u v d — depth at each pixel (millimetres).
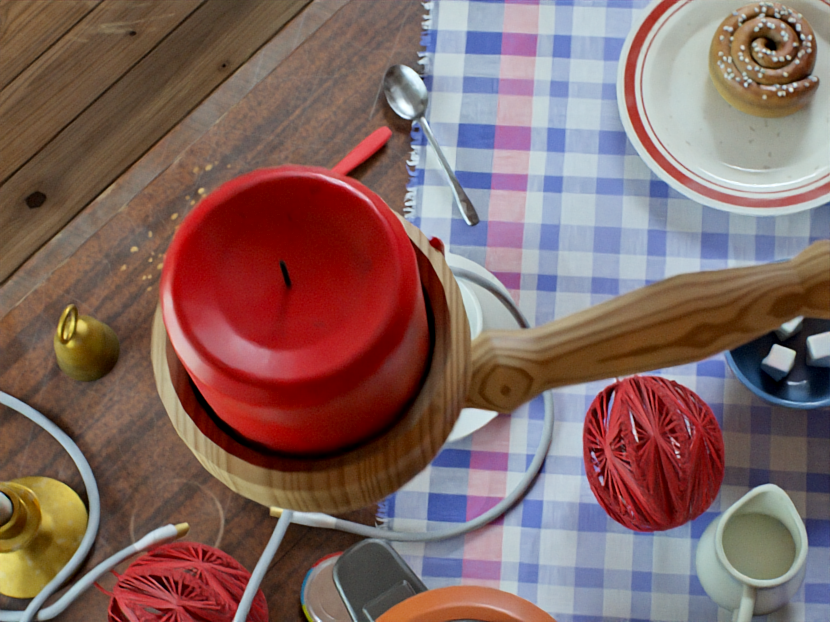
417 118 1277
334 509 490
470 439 1205
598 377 555
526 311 1232
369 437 476
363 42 1309
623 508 1122
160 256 1265
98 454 1221
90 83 2147
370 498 488
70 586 1192
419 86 1288
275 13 2161
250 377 433
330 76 1302
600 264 1240
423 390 478
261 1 2167
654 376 1155
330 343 437
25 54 2166
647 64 1270
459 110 1285
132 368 1239
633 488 1113
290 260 448
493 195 1262
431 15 1312
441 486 1196
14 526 1129
